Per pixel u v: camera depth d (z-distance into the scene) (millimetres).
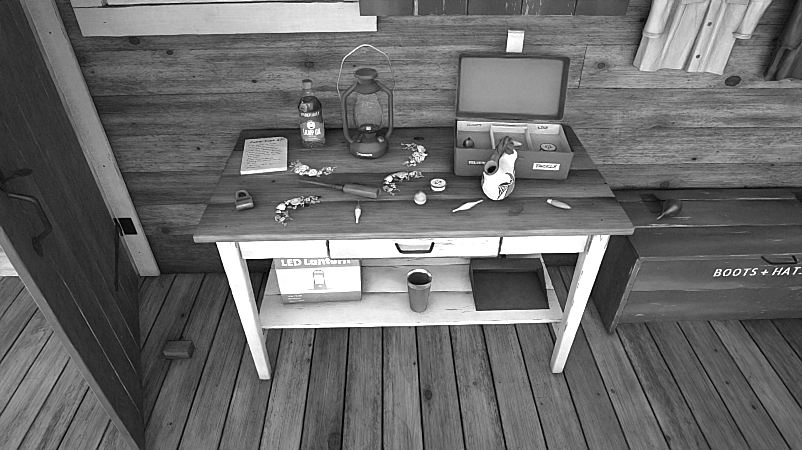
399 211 1495
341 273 1851
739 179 2123
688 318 2018
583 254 1570
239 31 1676
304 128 1744
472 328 2100
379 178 1637
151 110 1869
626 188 2136
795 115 1940
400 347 2025
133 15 1633
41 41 1677
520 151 1568
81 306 1421
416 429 1744
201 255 2311
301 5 1631
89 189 1861
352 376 1917
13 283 2315
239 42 1721
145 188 2080
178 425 1755
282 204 1492
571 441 1705
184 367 1949
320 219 1466
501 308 1909
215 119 1897
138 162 2001
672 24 1604
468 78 1747
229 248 1492
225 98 1851
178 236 2244
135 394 1735
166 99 1847
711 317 2018
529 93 1748
